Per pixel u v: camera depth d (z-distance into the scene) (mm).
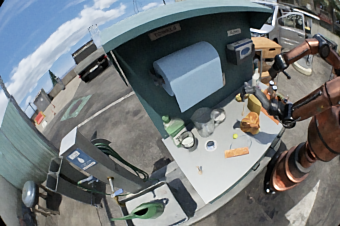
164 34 476
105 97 3792
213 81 511
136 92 568
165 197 960
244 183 1035
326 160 221
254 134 636
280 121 312
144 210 892
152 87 594
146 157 1852
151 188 1000
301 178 503
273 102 322
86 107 3905
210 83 509
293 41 1832
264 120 665
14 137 736
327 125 224
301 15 1026
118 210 1281
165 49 519
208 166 616
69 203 1373
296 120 248
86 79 6812
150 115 673
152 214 729
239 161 569
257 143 591
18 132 816
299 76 1816
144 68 525
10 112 599
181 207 794
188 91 478
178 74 425
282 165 750
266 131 612
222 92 852
